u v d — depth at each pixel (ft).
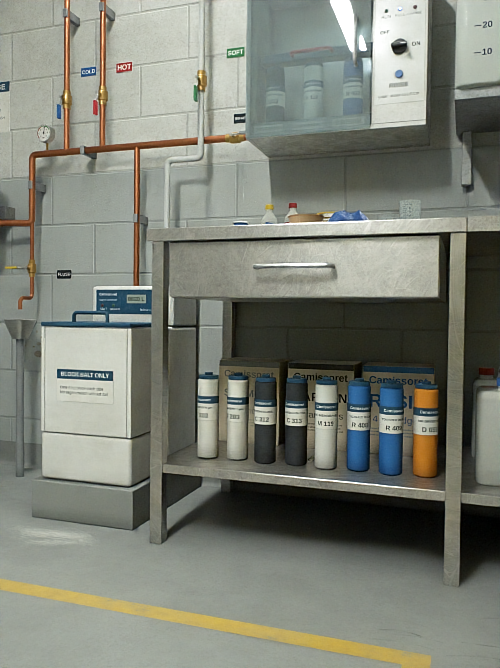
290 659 3.876
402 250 5.054
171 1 7.805
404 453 6.225
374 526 6.343
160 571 5.176
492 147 6.647
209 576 5.088
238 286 5.513
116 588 4.847
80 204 8.291
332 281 5.243
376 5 6.198
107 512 6.216
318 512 6.772
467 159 6.631
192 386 7.587
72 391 6.390
